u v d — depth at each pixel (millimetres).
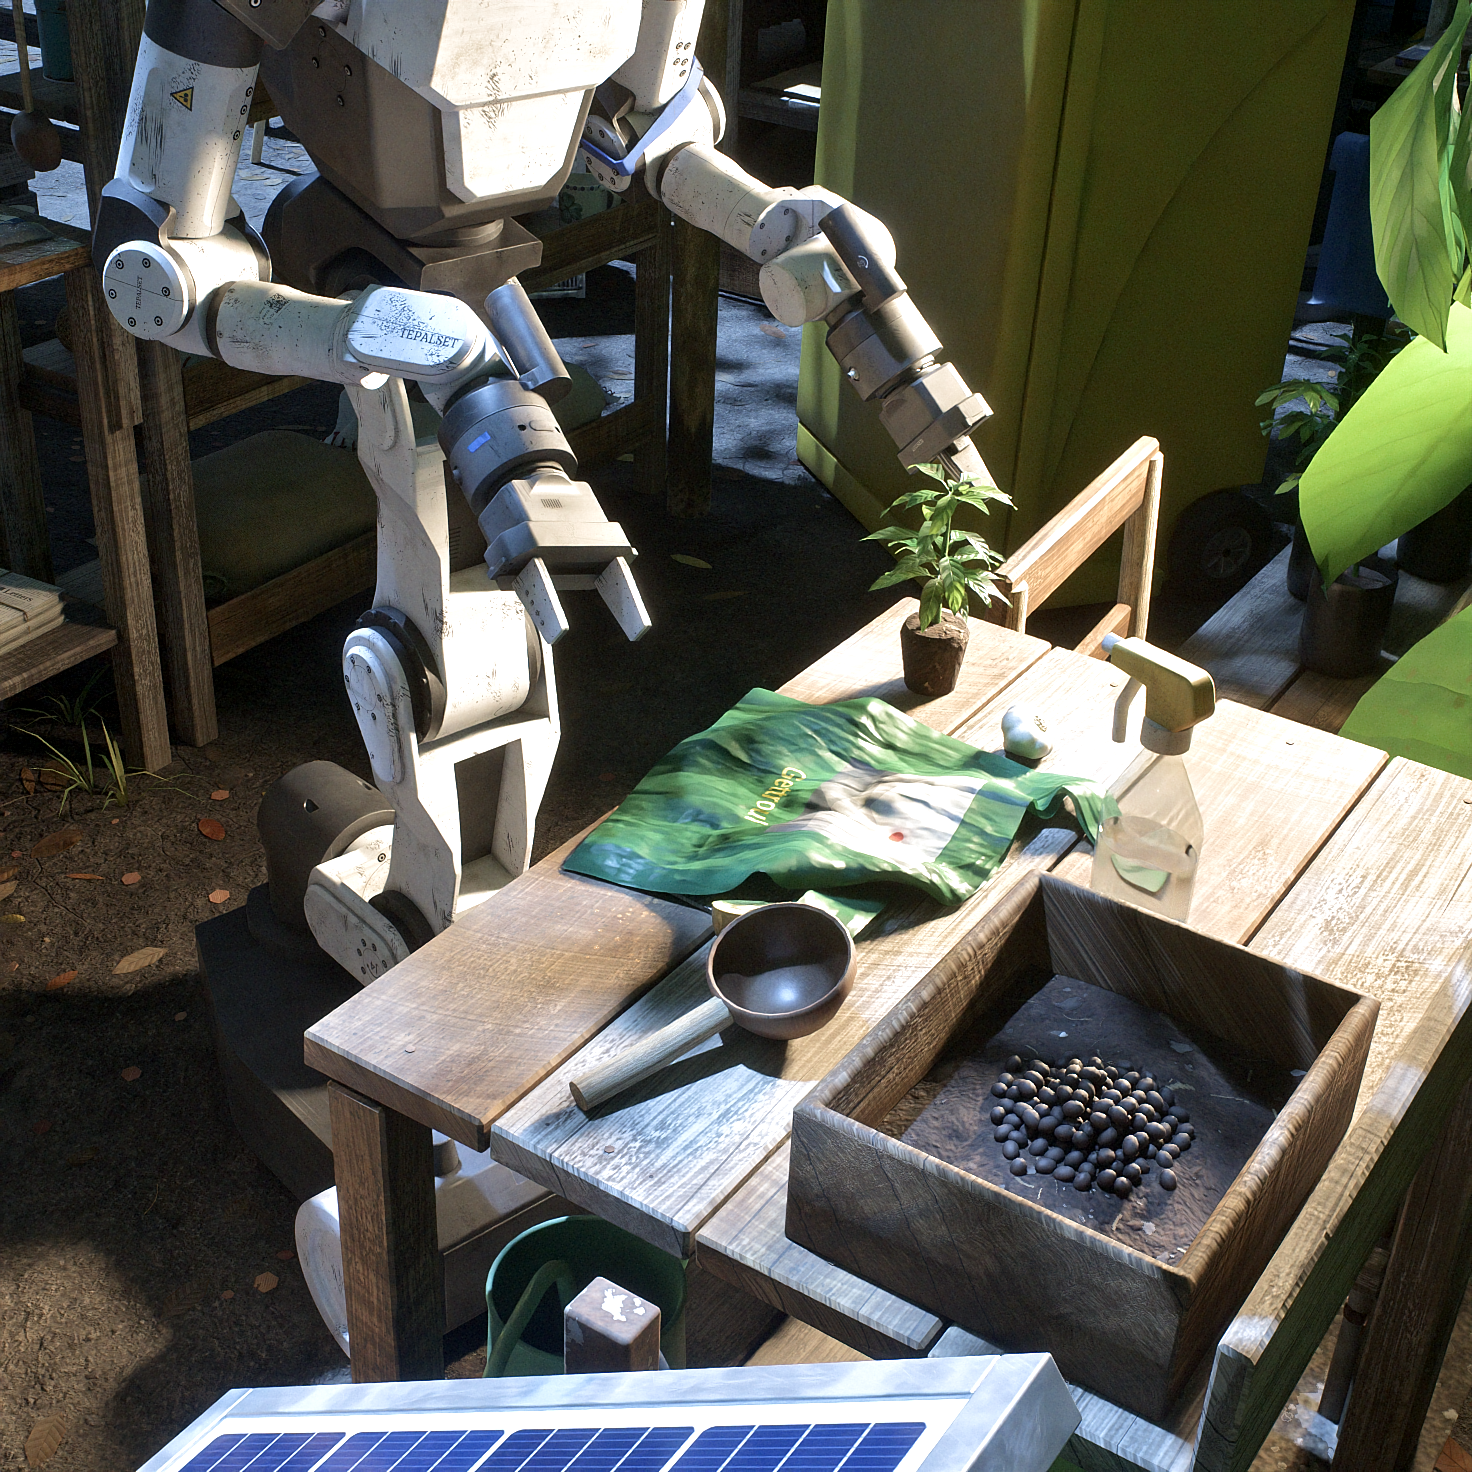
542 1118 1286
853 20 3628
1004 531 3448
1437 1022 1241
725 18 3442
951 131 3331
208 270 1645
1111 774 1665
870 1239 1164
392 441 1873
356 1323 1460
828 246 1892
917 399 1882
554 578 1547
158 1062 2503
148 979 2641
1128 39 3094
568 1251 1602
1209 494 3624
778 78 4935
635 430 3855
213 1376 2090
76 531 3752
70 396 3008
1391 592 2552
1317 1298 1116
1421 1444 2068
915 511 3650
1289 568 2796
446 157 1697
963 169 3309
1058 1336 1112
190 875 2841
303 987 2365
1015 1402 793
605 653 3433
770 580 3690
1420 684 1832
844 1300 1165
